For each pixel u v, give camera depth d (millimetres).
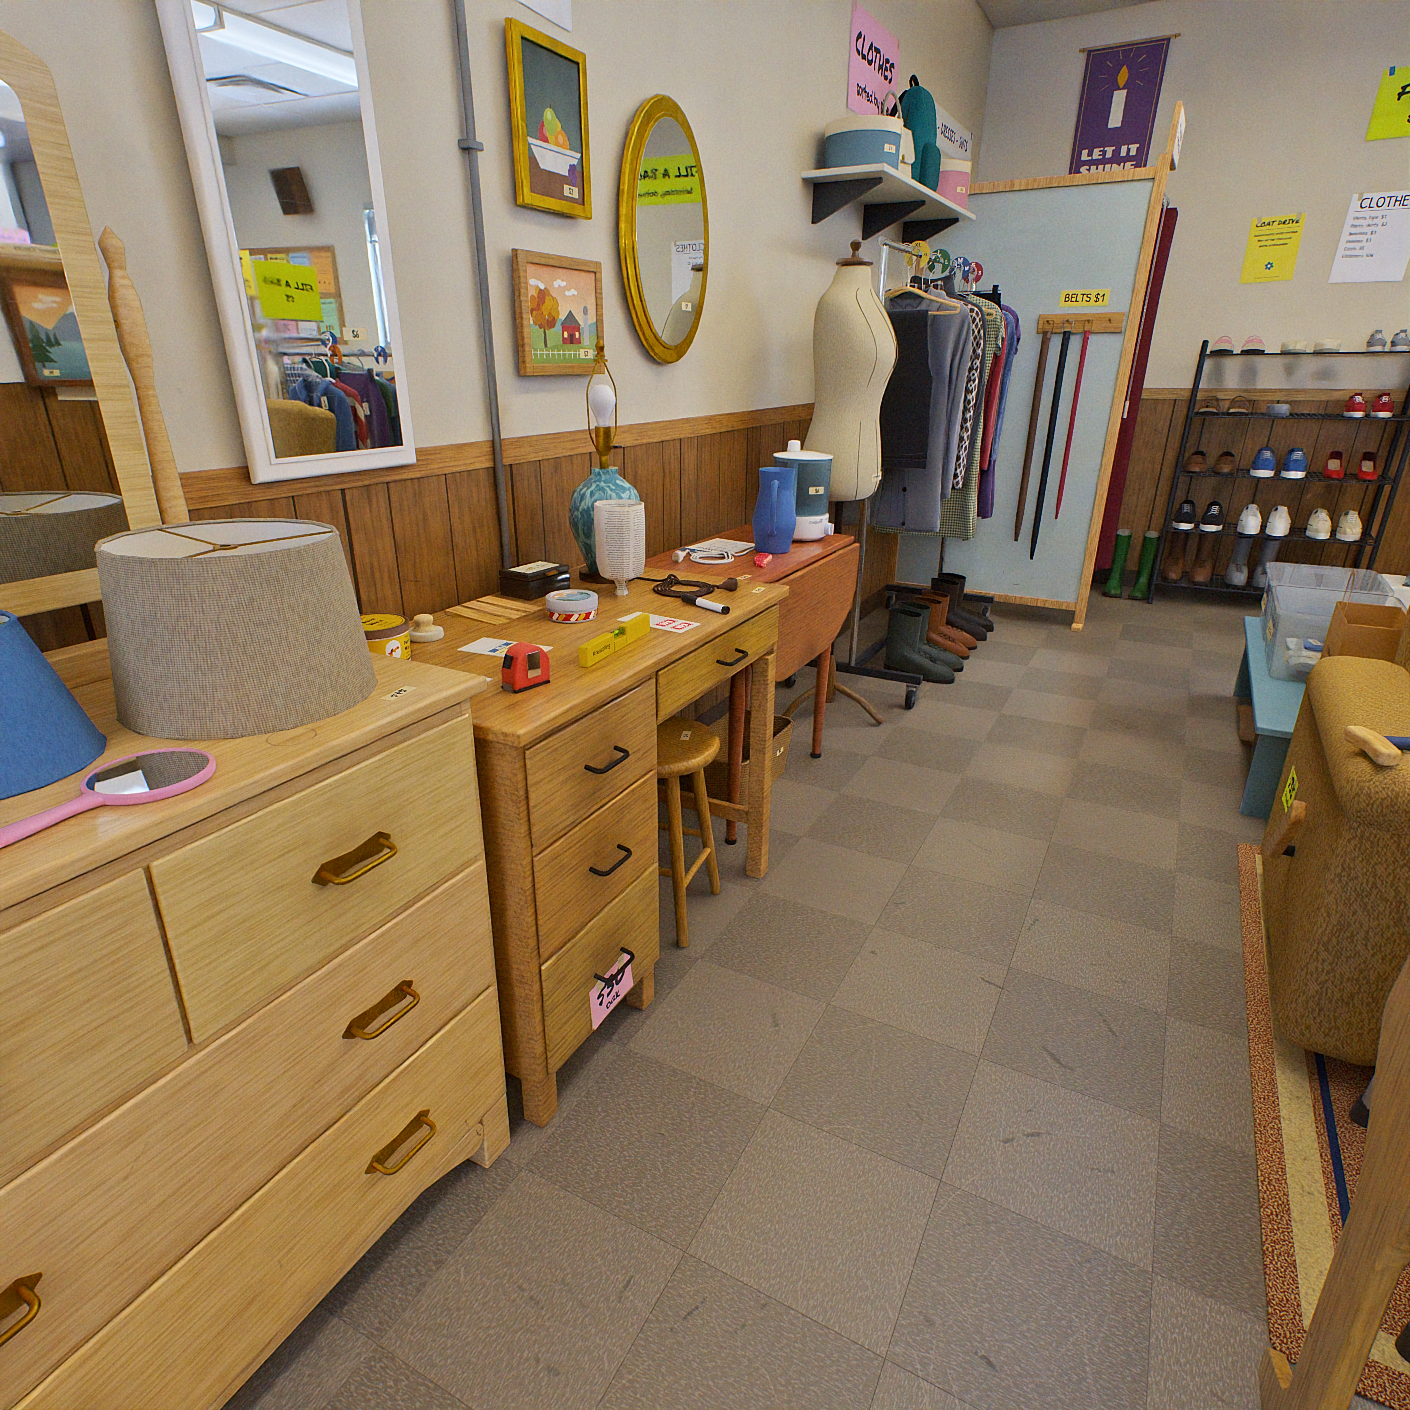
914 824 2534
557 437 2070
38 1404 857
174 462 1213
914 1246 1345
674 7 2190
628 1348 1208
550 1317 1245
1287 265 4374
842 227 3352
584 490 1955
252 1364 1092
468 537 1873
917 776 2822
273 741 997
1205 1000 1860
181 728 995
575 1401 1150
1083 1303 1273
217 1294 1013
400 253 1599
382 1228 1255
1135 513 5014
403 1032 1202
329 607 1052
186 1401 1005
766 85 2653
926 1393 1163
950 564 4591
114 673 1022
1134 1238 1365
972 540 4500
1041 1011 1820
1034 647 4079
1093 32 4441
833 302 2634
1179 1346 1224
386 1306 1261
